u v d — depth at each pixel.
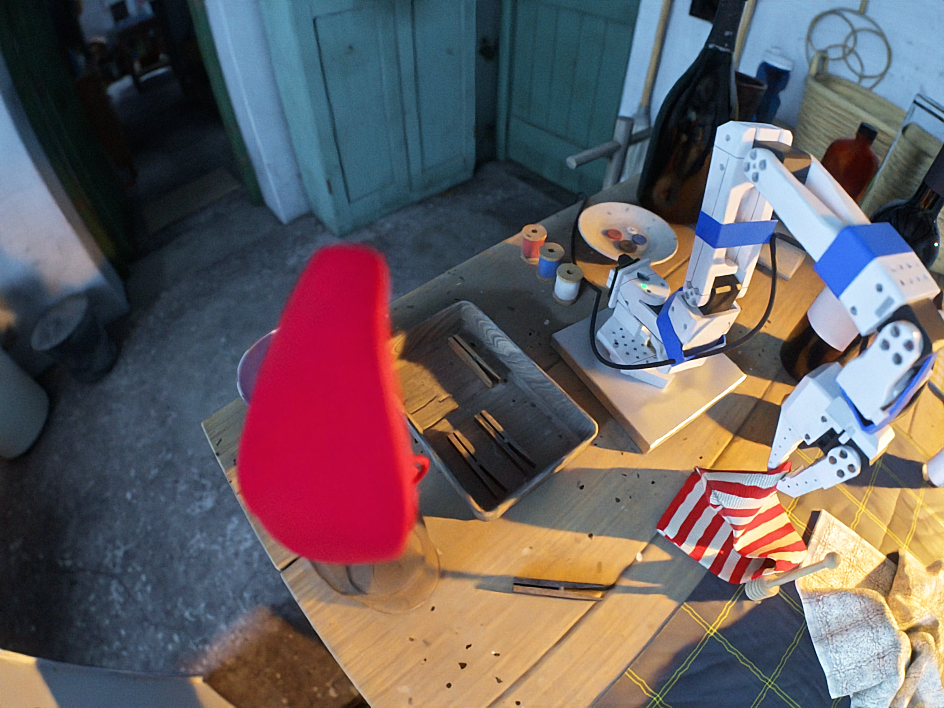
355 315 0.101
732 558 0.337
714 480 0.317
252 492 0.130
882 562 0.325
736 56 0.954
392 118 1.641
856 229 0.181
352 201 1.794
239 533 1.115
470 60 1.683
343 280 0.106
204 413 1.340
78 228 1.305
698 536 0.348
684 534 0.348
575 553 0.346
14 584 0.882
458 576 0.332
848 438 0.216
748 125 0.234
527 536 0.354
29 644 0.785
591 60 1.610
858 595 0.282
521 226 1.979
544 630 0.309
